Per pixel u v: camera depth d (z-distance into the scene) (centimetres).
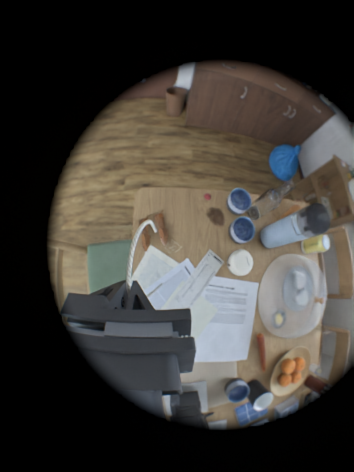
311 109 101.9
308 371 52.8
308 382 48.8
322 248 49.6
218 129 142.9
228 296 46.6
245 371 44.2
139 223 40.3
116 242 61.1
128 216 103.3
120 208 101.9
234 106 109.2
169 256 43.3
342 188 116.1
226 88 90.0
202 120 123.5
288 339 51.6
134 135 113.3
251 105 107.7
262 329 48.8
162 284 41.1
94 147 98.5
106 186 99.8
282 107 106.6
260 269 52.2
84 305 6.3
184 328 8.3
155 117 123.1
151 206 43.7
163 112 127.0
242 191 49.4
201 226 47.9
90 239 90.6
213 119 123.5
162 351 5.9
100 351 5.0
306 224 31.2
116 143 106.5
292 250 58.4
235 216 52.4
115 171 103.8
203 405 36.2
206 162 132.0
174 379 5.4
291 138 147.7
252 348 46.5
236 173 140.4
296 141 151.7
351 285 61.0
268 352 48.1
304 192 160.5
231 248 49.9
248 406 40.6
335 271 131.4
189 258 45.1
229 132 148.2
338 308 123.7
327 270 141.7
